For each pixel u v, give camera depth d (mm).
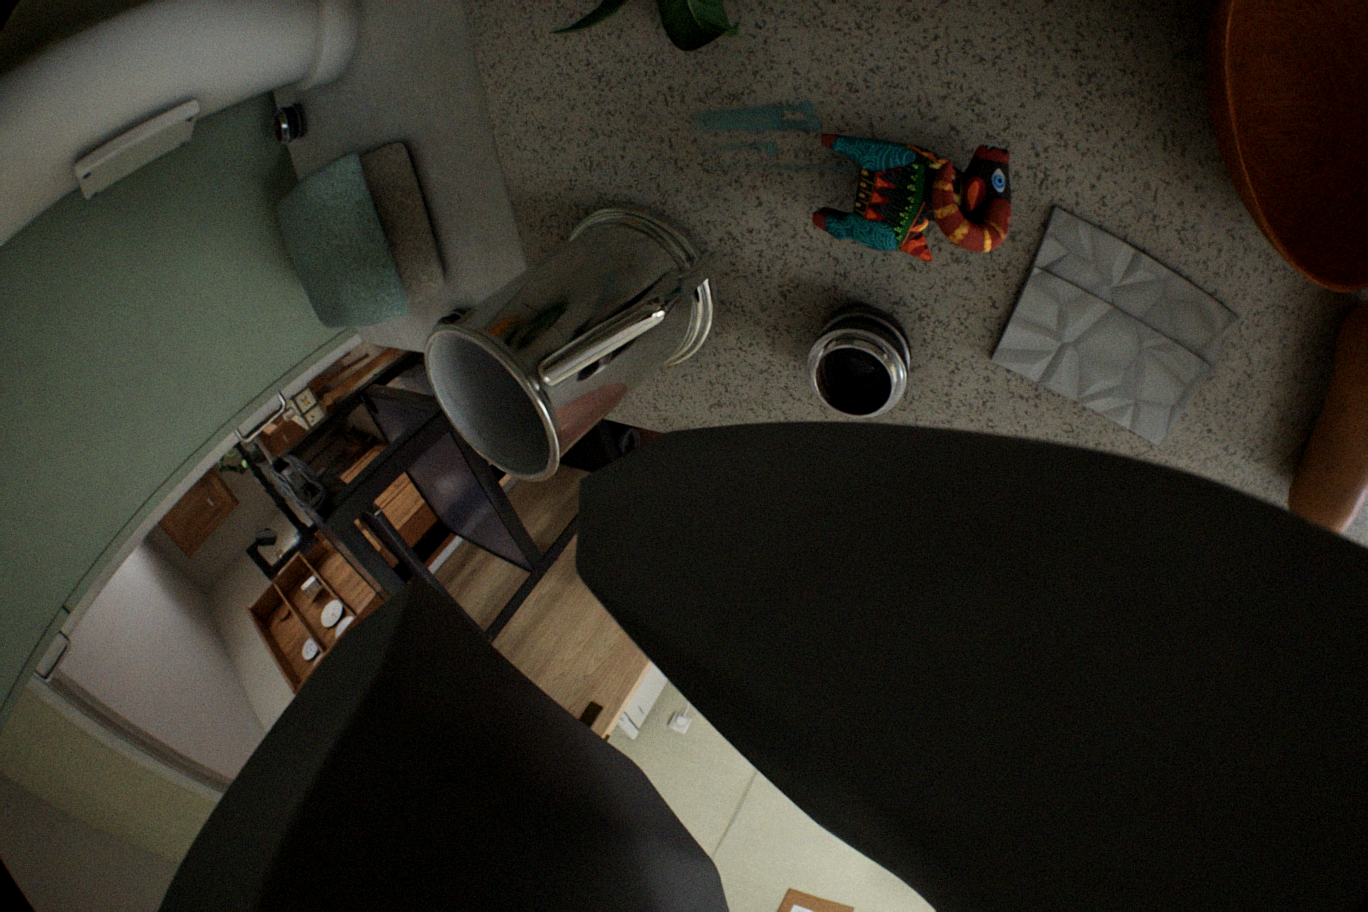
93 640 793
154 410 348
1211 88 54
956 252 176
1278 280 88
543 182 247
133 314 293
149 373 333
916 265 189
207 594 2868
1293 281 82
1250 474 137
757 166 193
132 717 764
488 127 278
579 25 119
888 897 1288
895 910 1231
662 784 1867
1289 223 63
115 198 217
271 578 1611
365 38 250
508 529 1292
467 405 218
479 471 1165
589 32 173
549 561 1466
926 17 117
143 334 314
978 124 136
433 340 174
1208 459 152
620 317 161
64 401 213
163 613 1735
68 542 221
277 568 1656
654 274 218
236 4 133
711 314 250
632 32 167
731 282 240
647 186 223
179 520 2466
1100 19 80
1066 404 188
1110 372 162
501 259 360
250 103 343
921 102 142
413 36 238
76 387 228
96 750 334
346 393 3441
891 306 208
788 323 241
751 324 252
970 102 132
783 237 211
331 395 1925
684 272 172
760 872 1488
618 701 1162
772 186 196
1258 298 99
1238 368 121
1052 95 112
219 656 2191
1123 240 130
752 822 1679
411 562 972
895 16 122
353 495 839
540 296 182
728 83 171
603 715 1132
